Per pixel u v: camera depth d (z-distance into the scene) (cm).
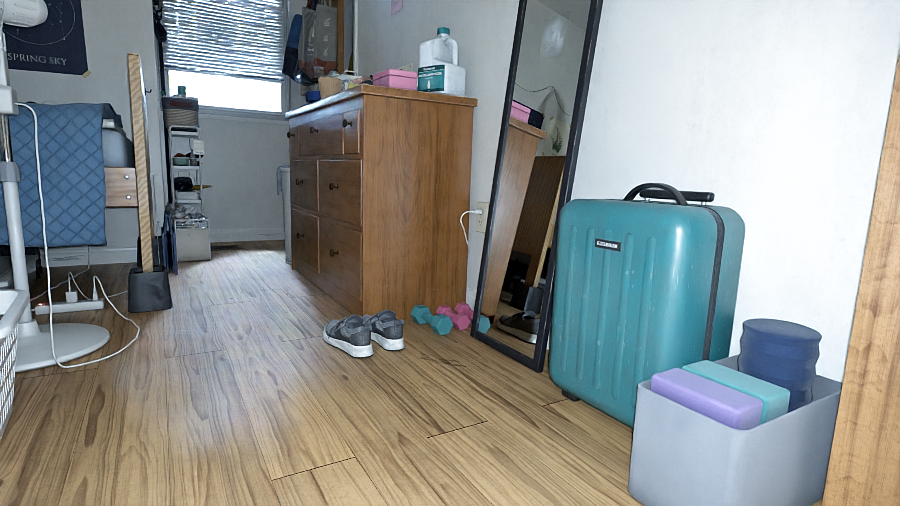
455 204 191.9
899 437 70.5
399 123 174.7
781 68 98.1
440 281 193.9
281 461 95.0
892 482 71.5
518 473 93.7
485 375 138.8
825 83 91.8
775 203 100.4
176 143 340.2
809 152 94.7
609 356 108.2
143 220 184.5
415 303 189.6
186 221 303.2
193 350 150.0
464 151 190.2
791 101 96.9
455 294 198.5
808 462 83.0
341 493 86.2
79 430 103.5
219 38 345.5
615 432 110.1
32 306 189.1
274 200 379.3
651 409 82.9
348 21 386.8
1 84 132.2
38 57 245.5
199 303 200.9
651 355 98.8
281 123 372.0
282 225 385.3
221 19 345.1
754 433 71.5
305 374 135.4
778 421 74.9
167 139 323.6
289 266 282.0
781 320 94.4
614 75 133.6
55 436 100.9
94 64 257.3
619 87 132.4
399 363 145.3
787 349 85.5
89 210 172.0
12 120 161.2
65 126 167.4
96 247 269.7
